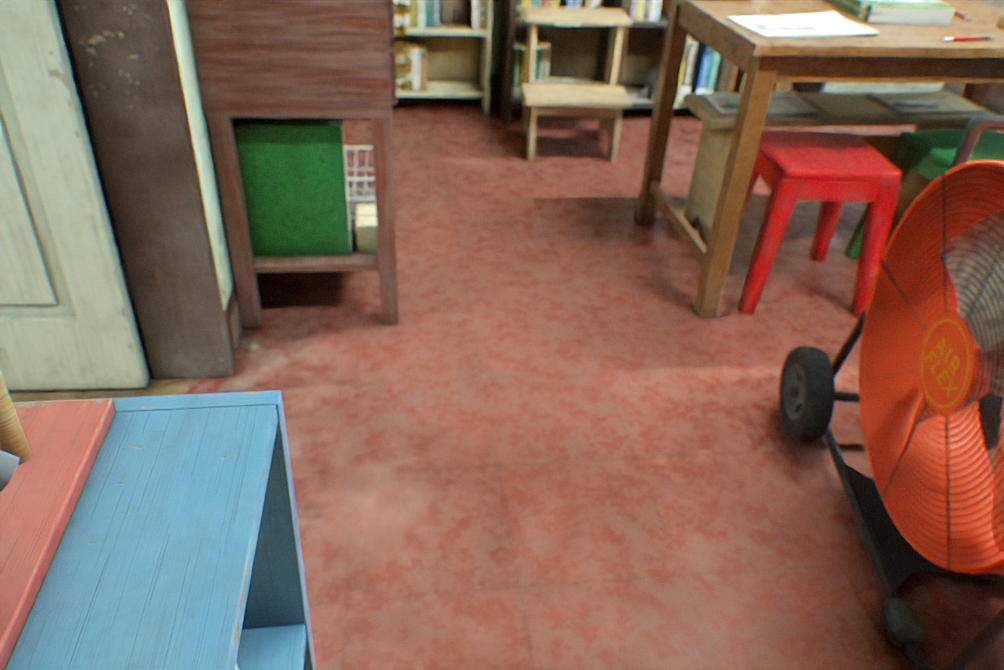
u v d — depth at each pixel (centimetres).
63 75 139.2
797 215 274.4
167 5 142.2
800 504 157.9
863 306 217.7
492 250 243.1
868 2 197.2
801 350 168.6
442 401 179.5
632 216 268.5
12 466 47.9
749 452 170.0
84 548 55.3
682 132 342.3
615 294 223.8
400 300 215.7
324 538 144.9
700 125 351.0
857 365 199.5
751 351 202.6
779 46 173.0
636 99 348.8
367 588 136.2
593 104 292.9
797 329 212.5
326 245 196.5
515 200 275.5
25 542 53.5
